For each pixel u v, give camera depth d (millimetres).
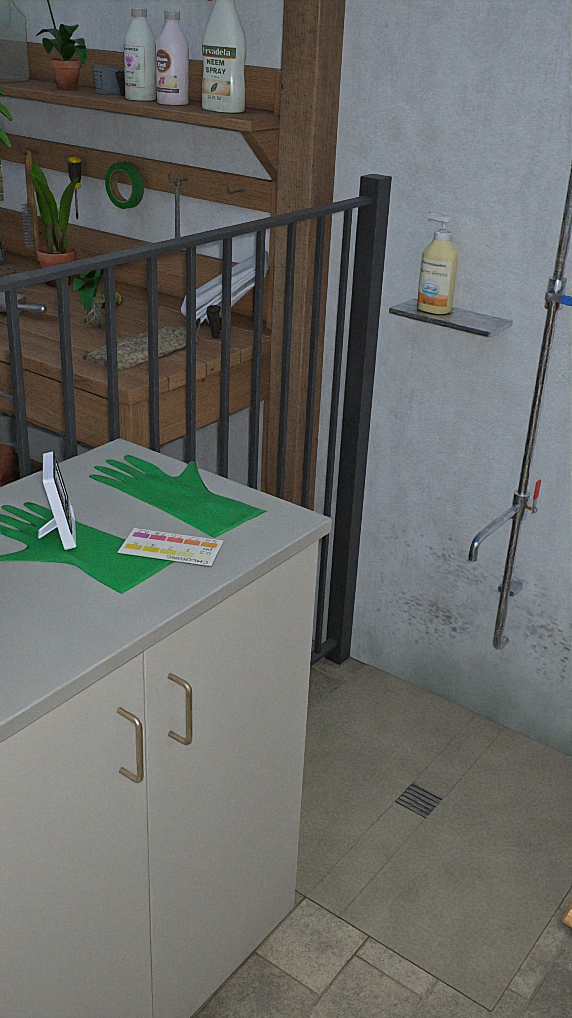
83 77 2578
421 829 2205
